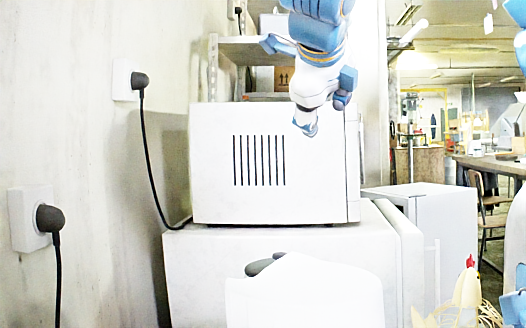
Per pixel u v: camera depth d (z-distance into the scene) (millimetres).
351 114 1111
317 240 1008
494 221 3519
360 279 504
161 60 1220
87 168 745
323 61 578
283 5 520
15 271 473
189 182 1464
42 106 601
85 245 699
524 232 506
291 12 544
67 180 665
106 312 733
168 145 1260
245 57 2057
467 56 14799
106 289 753
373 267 1016
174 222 1259
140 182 1016
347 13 525
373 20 5762
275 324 405
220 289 965
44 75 610
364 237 1022
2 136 489
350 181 1092
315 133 678
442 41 11963
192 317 947
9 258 466
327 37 539
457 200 2428
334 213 1078
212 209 1043
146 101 1092
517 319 334
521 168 2810
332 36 538
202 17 1716
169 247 962
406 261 1027
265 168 1071
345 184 1092
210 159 1056
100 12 821
